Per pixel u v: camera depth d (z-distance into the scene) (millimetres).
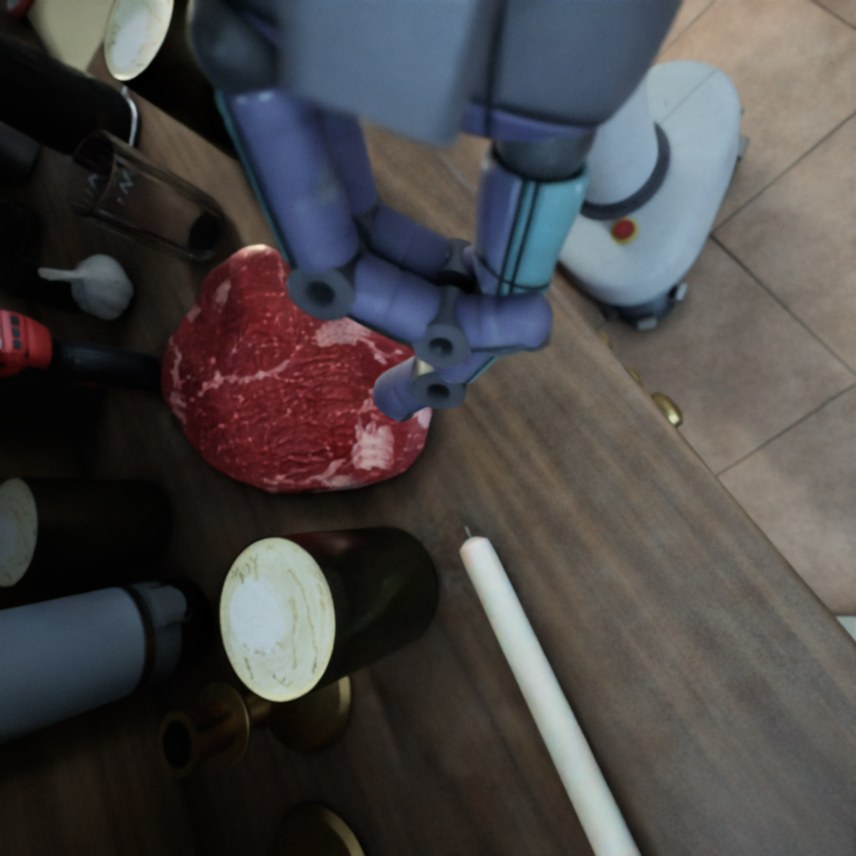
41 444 521
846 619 912
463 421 337
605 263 928
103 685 354
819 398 978
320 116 70
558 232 80
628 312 1044
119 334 529
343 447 359
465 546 308
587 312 1200
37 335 394
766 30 1082
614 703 279
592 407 300
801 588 246
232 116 66
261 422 397
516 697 304
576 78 57
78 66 615
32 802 356
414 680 336
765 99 1069
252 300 416
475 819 309
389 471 342
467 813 311
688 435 1076
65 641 339
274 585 262
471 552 305
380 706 346
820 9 1041
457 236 353
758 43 1086
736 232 1070
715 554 263
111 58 382
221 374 423
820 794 236
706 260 1092
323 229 77
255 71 61
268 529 408
